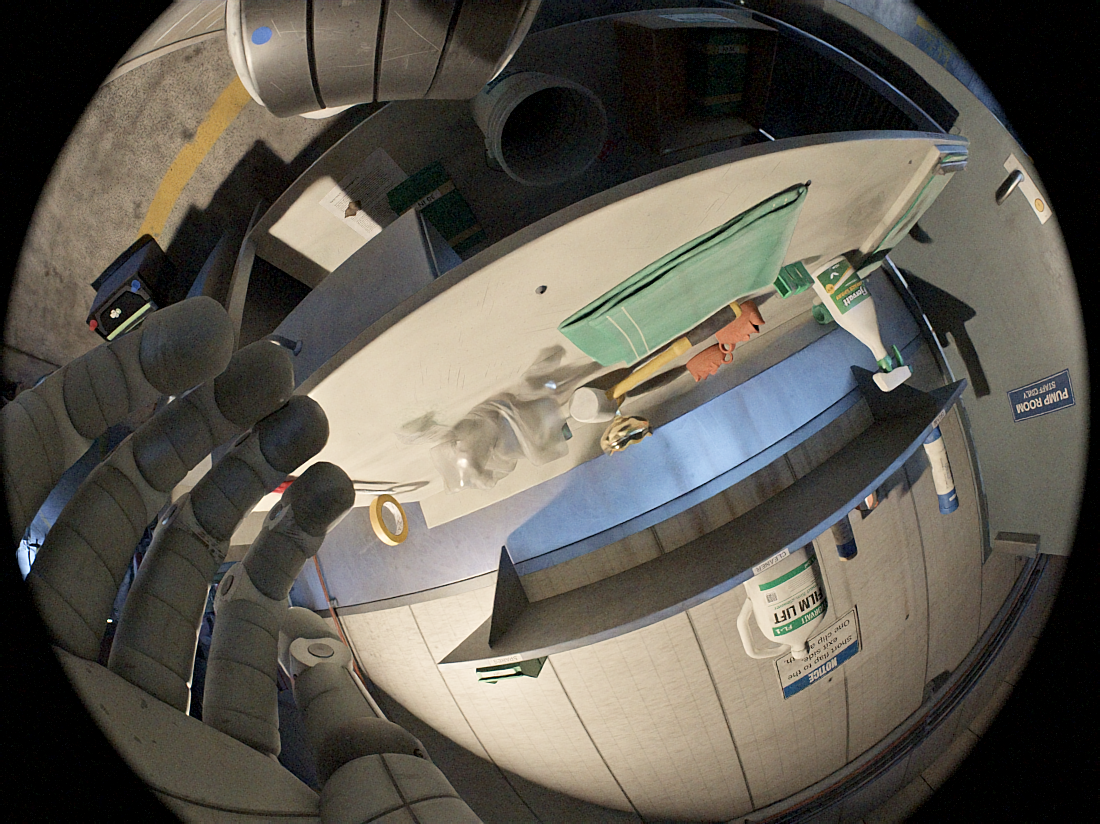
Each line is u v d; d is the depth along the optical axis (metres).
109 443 0.647
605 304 0.274
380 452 0.403
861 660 0.429
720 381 0.731
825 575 0.557
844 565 0.543
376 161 0.526
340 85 0.063
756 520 0.568
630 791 0.518
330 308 0.259
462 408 0.385
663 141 0.636
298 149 0.508
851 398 0.622
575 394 0.493
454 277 0.195
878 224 0.300
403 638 0.837
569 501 0.795
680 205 0.190
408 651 0.823
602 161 0.766
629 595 0.542
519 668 0.465
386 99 0.089
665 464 0.748
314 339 0.257
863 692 0.379
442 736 0.721
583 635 0.446
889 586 0.464
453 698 0.750
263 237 0.521
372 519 0.571
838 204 0.228
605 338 0.340
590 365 0.428
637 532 0.734
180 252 0.478
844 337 0.654
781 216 0.205
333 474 0.087
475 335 0.255
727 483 0.694
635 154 0.765
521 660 0.455
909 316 0.572
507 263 0.193
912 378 0.550
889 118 0.264
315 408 0.083
